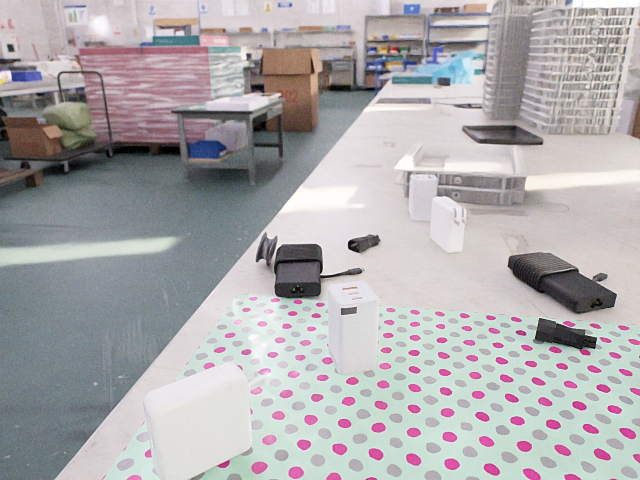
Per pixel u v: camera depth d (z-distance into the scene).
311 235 0.921
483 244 0.869
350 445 0.431
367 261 0.806
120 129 5.312
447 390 0.499
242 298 0.690
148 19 13.540
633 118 4.804
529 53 2.132
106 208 3.521
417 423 0.456
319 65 6.910
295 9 12.751
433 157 1.391
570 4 8.682
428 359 0.549
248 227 3.107
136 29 13.567
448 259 0.809
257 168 4.643
